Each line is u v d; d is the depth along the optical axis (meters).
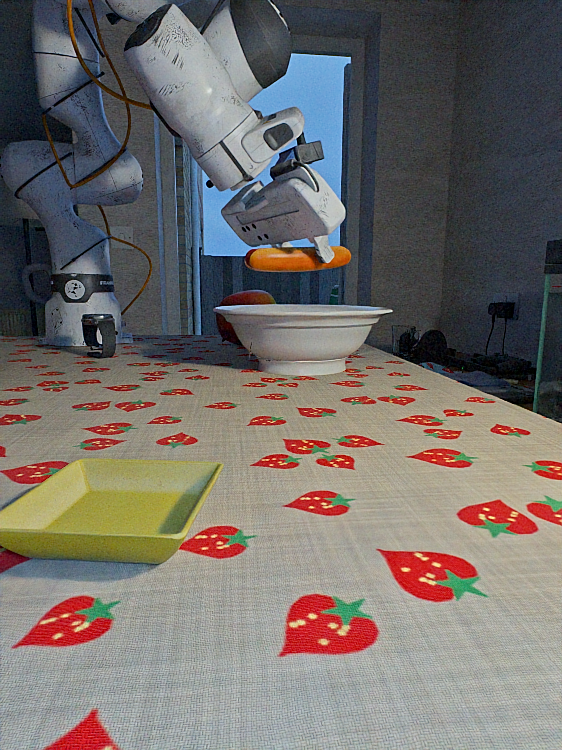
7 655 0.160
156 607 0.183
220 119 0.542
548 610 0.183
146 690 0.146
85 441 0.379
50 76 0.866
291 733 0.132
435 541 0.232
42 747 0.128
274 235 0.653
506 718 0.137
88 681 0.149
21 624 0.174
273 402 0.510
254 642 0.166
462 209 1.975
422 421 0.439
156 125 1.981
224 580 0.200
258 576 0.203
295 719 0.136
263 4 0.565
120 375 0.662
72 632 0.170
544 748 0.128
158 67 0.511
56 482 0.256
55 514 0.243
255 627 0.173
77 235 0.953
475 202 1.876
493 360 1.468
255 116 0.569
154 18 0.503
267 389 0.574
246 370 0.705
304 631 0.171
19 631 0.171
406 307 2.159
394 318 2.160
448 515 0.258
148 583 0.198
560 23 1.408
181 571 0.206
